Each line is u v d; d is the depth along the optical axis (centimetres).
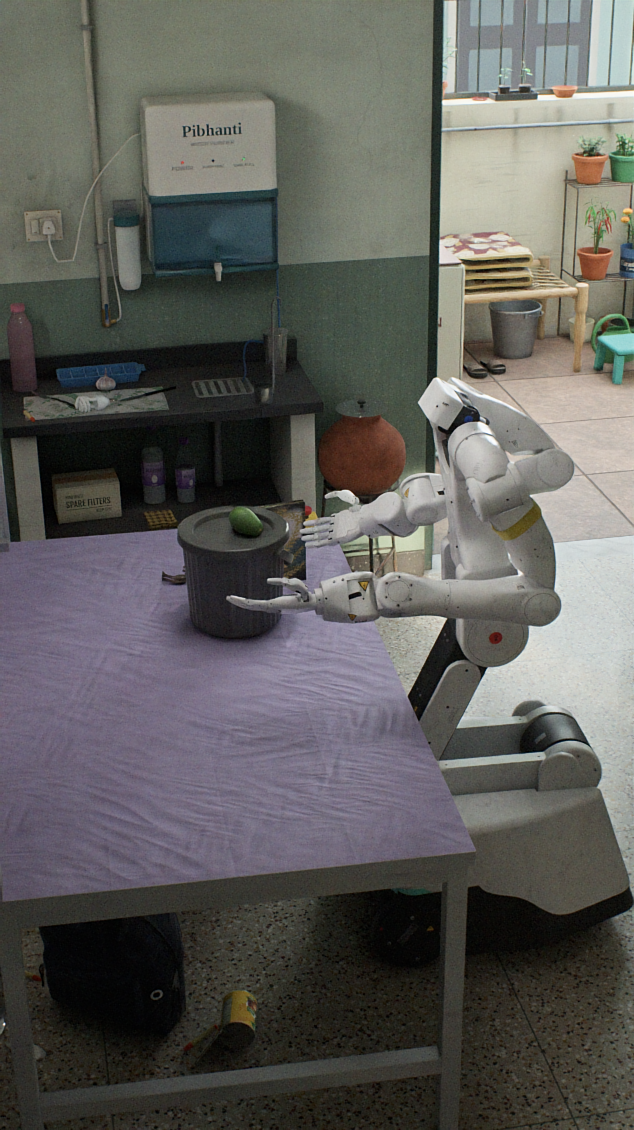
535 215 766.9
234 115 443.2
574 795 349.4
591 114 750.5
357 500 356.7
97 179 460.8
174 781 298.6
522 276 718.0
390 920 345.6
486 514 303.9
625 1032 332.2
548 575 310.9
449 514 335.4
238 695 328.0
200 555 340.1
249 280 487.2
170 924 326.9
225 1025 328.6
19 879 271.3
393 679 332.6
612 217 774.0
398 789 294.2
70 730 316.7
